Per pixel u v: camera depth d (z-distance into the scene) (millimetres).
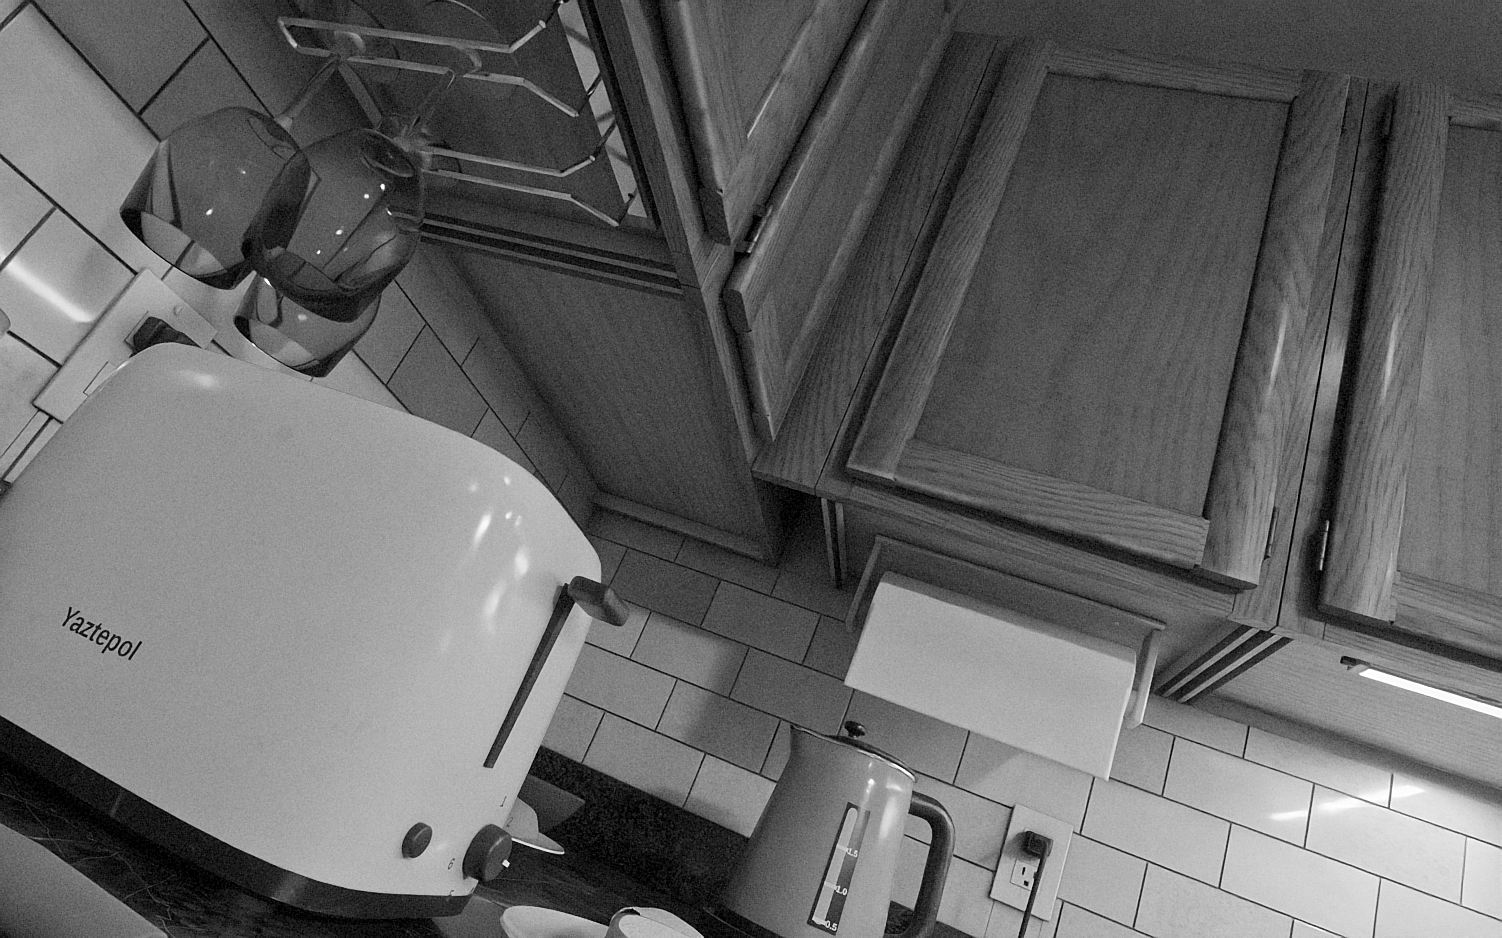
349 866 294
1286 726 1001
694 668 1155
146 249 550
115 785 291
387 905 316
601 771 1116
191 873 291
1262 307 886
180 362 387
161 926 234
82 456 366
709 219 622
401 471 336
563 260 709
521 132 612
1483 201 905
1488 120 940
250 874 278
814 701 1108
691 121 542
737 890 762
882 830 765
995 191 1017
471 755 344
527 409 1032
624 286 706
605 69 512
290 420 356
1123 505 819
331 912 291
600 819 1082
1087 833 985
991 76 1132
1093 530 813
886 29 844
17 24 450
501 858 373
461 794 345
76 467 364
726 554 1221
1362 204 945
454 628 322
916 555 997
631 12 460
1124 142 1026
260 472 344
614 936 329
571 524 392
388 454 340
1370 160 969
